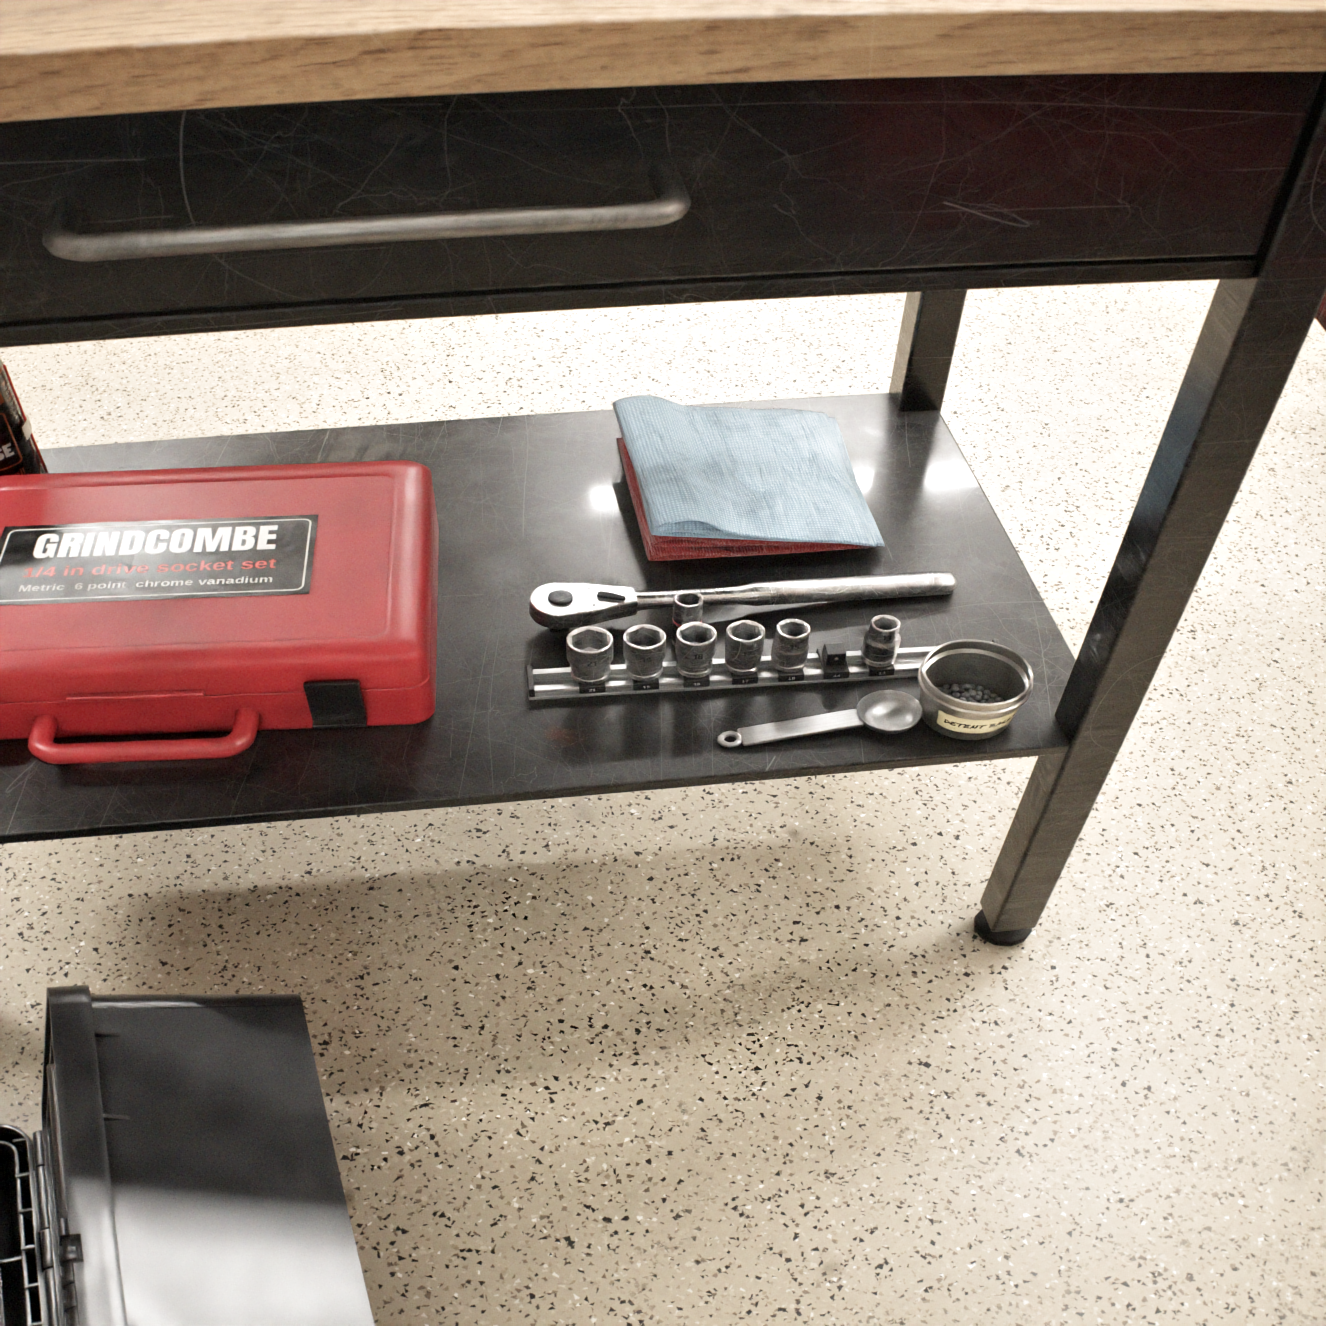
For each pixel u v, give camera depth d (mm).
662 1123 1086
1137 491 1640
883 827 1292
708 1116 1090
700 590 1051
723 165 603
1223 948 1200
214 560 996
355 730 985
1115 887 1245
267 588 976
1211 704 1402
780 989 1171
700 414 1183
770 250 640
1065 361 1831
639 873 1254
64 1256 849
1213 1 546
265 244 560
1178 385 1796
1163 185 635
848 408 1259
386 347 1839
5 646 935
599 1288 994
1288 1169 1057
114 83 514
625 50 529
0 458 1092
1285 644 1463
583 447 1215
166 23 518
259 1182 827
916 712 989
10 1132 1034
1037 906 1158
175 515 1031
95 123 553
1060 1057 1127
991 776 1335
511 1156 1066
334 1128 1080
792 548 1119
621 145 590
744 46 533
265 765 962
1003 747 979
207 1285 772
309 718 972
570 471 1191
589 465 1197
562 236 622
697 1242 1019
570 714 997
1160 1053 1129
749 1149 1071
